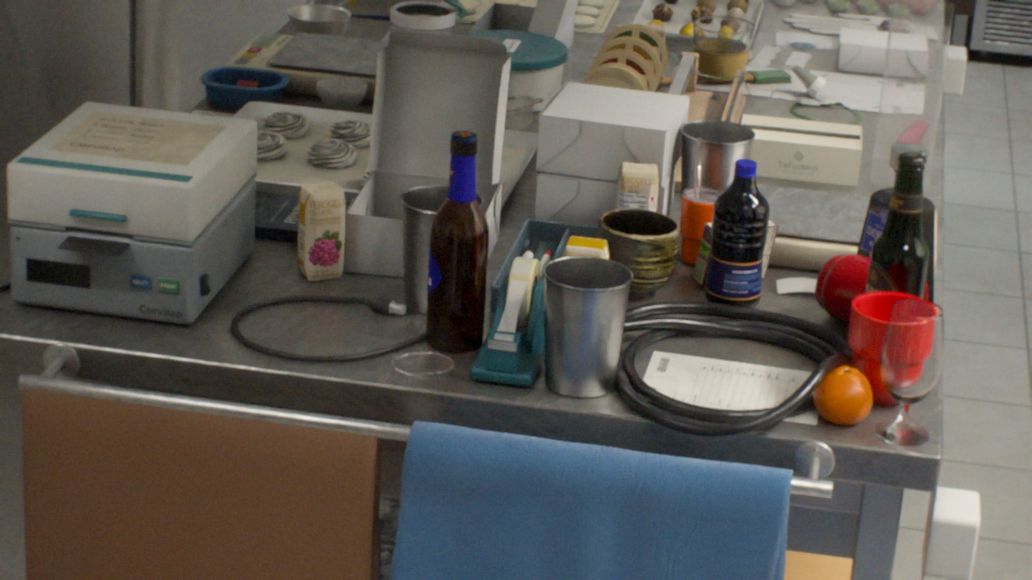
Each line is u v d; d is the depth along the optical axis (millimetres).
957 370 4577
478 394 2181
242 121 2427
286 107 2946
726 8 3627
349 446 2140
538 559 2138
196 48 4005
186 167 2276
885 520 2177
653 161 2557
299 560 2191
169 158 2299
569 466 2099
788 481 2070
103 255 2272
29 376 2187
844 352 2307
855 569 2202
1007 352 4681
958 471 4136
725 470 2080
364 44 3155
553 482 2103
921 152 2399
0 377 2300
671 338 2340
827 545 2276
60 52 4029
